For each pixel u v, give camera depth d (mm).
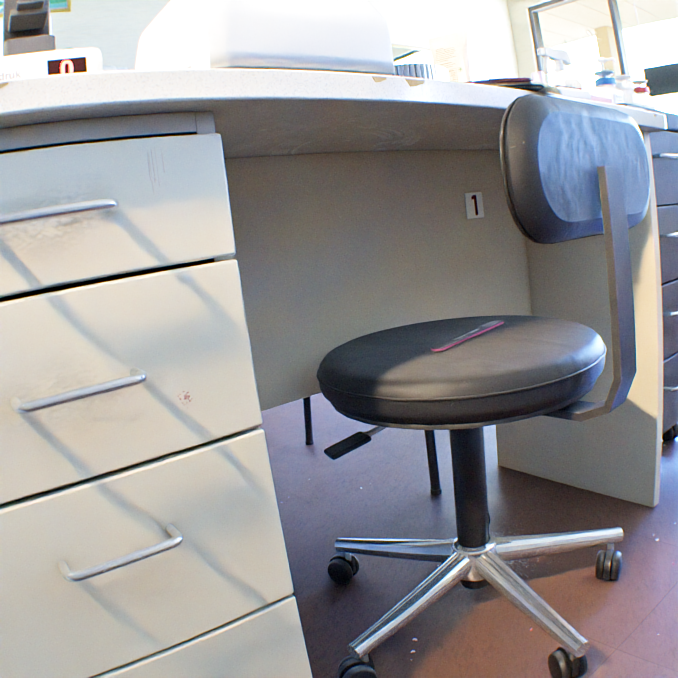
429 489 1373
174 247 480
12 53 458
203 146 487
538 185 531
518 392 644
